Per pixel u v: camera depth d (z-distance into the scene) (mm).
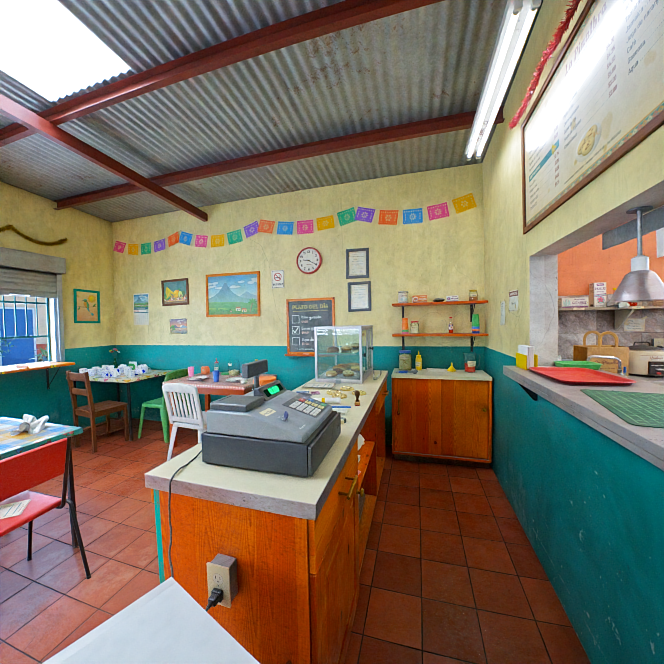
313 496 745
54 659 493
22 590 1423
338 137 2473
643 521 843
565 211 1300
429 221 3010
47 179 3056
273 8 1475
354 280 3256
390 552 1688
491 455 2567
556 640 1163
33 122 1981
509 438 2135
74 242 3768
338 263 3302
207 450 923
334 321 3320
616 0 890
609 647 968
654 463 630
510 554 1638
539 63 1360
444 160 2839
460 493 2258
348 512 1140
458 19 1519
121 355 4295
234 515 797
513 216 1996
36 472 1300
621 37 883
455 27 1569
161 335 4062
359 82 1929
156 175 3035
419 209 3016
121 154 2663
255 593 787
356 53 1728
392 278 3138
